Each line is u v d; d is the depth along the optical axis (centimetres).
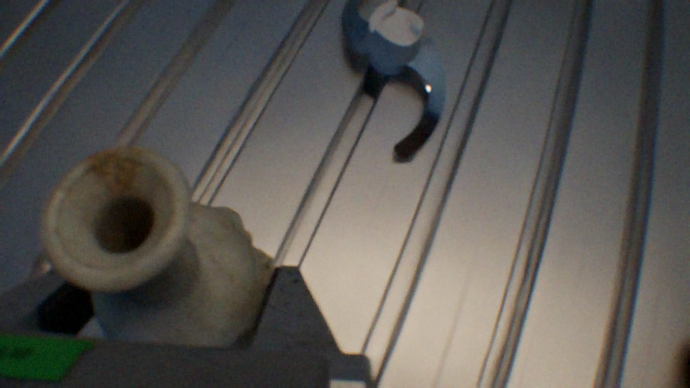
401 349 18.4
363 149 21.9
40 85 22.7
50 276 13.4
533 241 21.7
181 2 25.1
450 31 25.0
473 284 19.5
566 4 26.3
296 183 21.0
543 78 24.0
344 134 23.5
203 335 12.2
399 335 18.6
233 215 15.9
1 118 21.8
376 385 17.9
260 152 21.6
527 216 21.0
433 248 20.1
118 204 10.4
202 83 23.0
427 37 24.7
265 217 20.4
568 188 21.5
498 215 20.8
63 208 9.4
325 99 22.9
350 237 20.1
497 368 19.3
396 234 20.3
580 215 21.0
